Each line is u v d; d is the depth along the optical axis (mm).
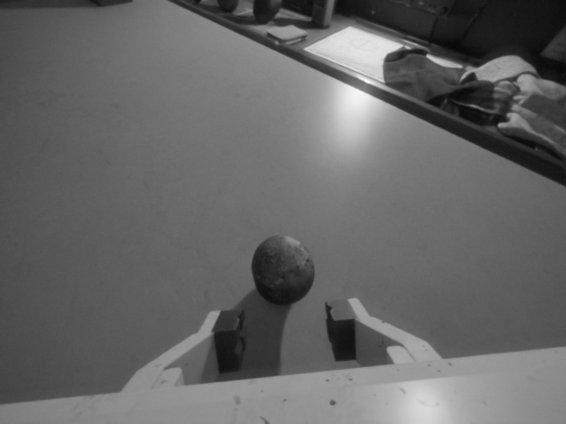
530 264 201
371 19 728
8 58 313
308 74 364
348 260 188
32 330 142
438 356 62
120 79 309
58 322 146
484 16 579
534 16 532
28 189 199
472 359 52
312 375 51
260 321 156
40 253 169
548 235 222
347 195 228
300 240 194
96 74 310
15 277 158
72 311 150
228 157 243
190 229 191
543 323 173
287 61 384
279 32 585
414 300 174
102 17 418
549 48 546
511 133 427
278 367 143
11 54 320
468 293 181
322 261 185
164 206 202
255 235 193
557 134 419
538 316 176
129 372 135
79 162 221
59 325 145
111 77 310
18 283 156
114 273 166
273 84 337
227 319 89
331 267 183
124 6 458
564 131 416
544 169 358
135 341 144
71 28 382
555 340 167
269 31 584
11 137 232
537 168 362
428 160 270
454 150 285
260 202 213
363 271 184
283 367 143
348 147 270
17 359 134
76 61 325
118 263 170
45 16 399
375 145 277
